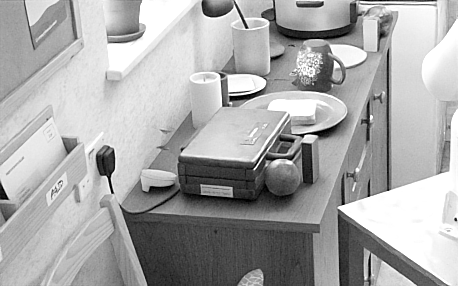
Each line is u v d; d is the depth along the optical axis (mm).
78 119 1972
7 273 1717
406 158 3678
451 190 1975
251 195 2109
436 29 3456
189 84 2463
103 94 2089
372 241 2040
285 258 2102
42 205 1699
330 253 2345
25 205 1640
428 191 2167
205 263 2157
